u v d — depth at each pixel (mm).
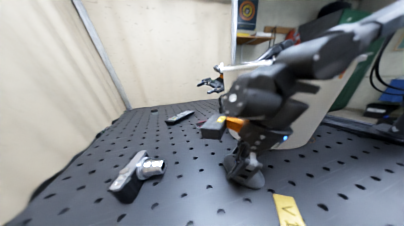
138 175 235
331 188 215
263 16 1521
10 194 209
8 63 263
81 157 358
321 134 395
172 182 250
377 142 335
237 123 200
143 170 242
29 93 289
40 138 287
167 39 833
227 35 942
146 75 897
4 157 226
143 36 789
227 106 164
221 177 254
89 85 568
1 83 250
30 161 259
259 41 1506
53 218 197
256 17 1499
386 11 135
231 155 283
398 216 169
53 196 236
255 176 222
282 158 298
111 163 322
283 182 233
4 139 229
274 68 132
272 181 237
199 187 234
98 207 209
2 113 233
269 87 133
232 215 184
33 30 360
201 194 220
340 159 282
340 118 472
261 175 230
